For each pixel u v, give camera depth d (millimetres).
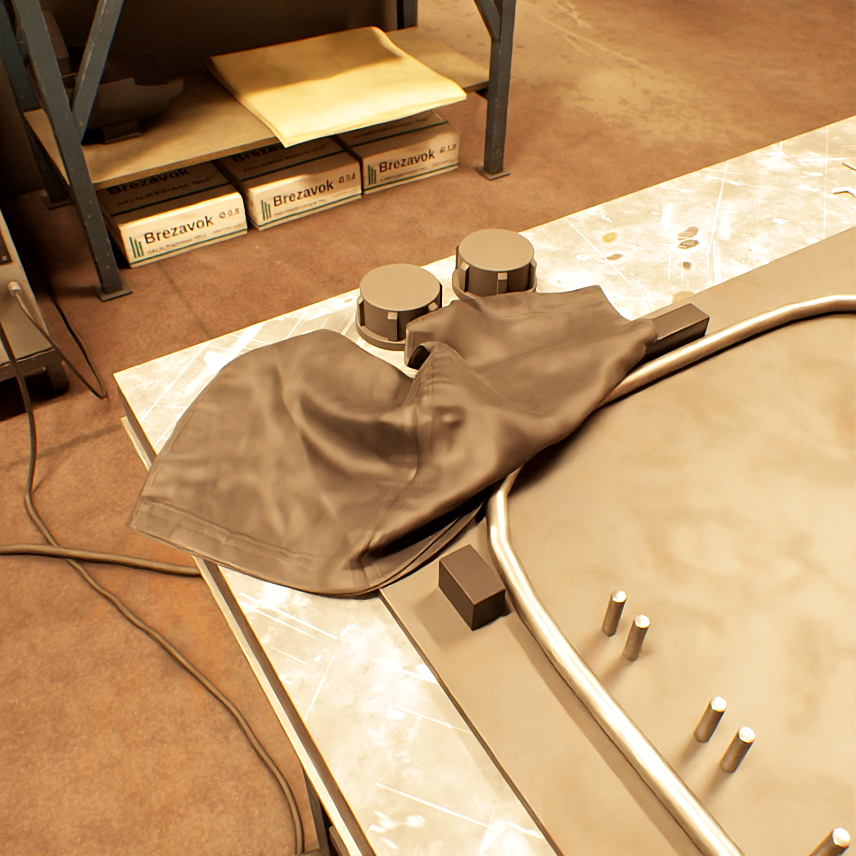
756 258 629
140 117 1897
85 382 1540
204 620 1326
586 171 2353
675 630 395
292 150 2202
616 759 351
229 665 1271
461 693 371
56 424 1629
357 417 450
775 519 443
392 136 2263
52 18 1726
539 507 447
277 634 400
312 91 2100
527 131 2521
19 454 1573
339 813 378
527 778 345
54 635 1304
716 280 608
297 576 420
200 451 481
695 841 323
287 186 2087
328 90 2104
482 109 2623
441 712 374
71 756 1171
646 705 368
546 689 373
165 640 1289
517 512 444
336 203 2202
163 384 524
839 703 370
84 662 1272
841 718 365
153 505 455
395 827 339
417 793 349
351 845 372
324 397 468
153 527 445
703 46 3000
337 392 476
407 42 2349
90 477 1534
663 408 501
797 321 562
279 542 436
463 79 2177
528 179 2318
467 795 348
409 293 543
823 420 496
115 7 1569
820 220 667
